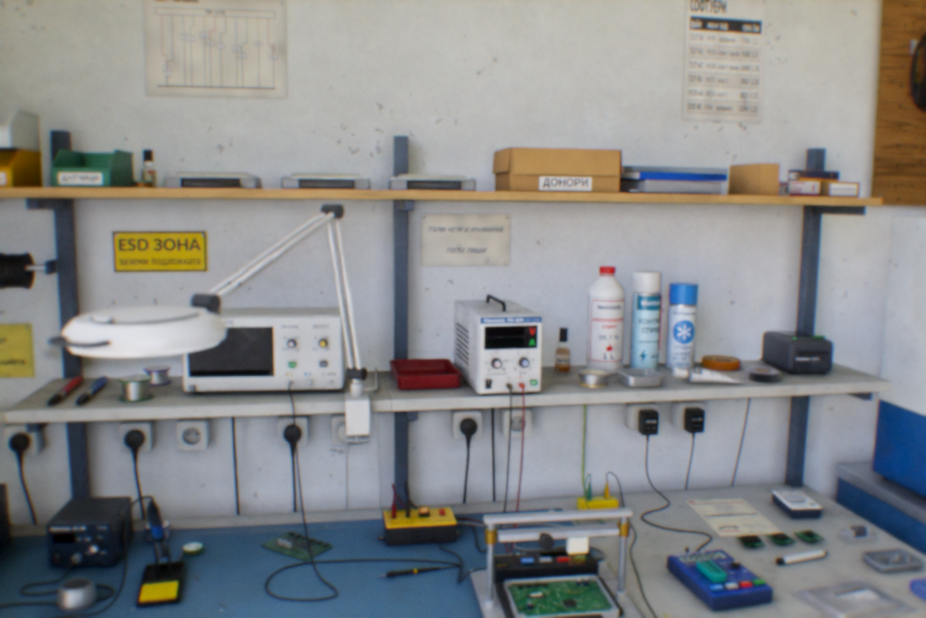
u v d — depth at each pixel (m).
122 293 1.721
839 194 1.778
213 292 1.134
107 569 1.522
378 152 1.779
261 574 1.519
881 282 2.051
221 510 1.823
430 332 1.855
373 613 1.381
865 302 2.051
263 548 1.633
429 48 1.768
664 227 1.923
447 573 1.536
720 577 1.436
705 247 1.949
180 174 1.529
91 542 1.513
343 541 1.674
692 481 2.029
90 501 1.614
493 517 1.360
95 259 1.702
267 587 1.467
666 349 1.845
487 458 1.922
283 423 1.771
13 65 1.621
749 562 1.592
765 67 1.915
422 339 1.854
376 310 1.826
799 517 1.811
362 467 1.869
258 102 1.719
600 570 1.521
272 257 1.231
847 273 2.030
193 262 1.738
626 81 1.858
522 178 1.614
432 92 1.783
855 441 2.101
